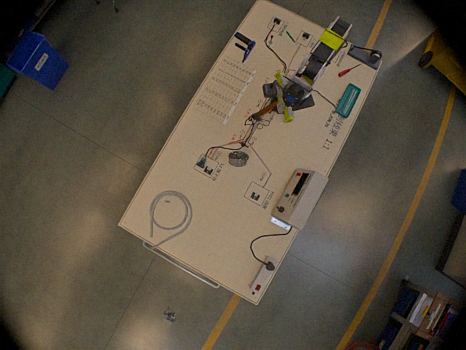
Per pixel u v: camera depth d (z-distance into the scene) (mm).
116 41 2107
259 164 1152
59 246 1965
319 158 1153
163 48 2096
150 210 1126
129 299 1930
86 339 1902
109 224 1978
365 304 1915
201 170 1151
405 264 1938
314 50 684
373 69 1188
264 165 1152
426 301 1631
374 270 1937
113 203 1992
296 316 1914
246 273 1114
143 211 1138
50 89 2077
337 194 1988
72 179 2009
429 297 1633
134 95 2063
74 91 2072
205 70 2076
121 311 1922
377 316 1906
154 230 1131
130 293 1934
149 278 1943
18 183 2010
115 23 2124
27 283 1939
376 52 1101
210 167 1152
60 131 2043
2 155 2032
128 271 1948
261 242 1124
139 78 2075
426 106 2046
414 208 1974
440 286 1918
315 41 1201
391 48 2092
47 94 2073
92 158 2022
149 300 1929
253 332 1906
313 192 991
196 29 2109
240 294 1106
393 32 2107
